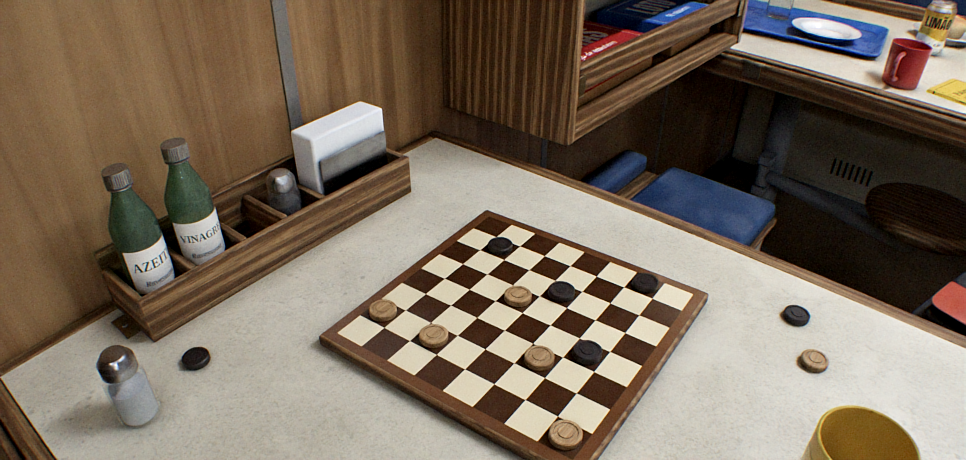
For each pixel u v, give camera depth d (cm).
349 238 83.2
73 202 66.6
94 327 70.8
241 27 73.6
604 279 73.3
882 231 155.4
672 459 55.8
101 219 70.1
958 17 149.3
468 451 57.1
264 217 79.9
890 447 47.4
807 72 131.0
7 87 56.5
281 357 66.7
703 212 143.0
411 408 61.1
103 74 63.4
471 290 72.2
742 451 56.1
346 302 73.4
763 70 136.0
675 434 57.9
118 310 73.1
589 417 57.9
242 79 76.8
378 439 58.3
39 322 68.7
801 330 68.1
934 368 62.9
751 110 232.5
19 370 65.5
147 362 66.3
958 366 62.9
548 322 67.9
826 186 227.0
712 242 81.4
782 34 146.0
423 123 105.6
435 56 101.0
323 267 78.6
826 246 210.7
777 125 173.4
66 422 59.8
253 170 83.9
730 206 145.0
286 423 59.9
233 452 57.3
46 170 62.9
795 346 66.2
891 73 121.1
